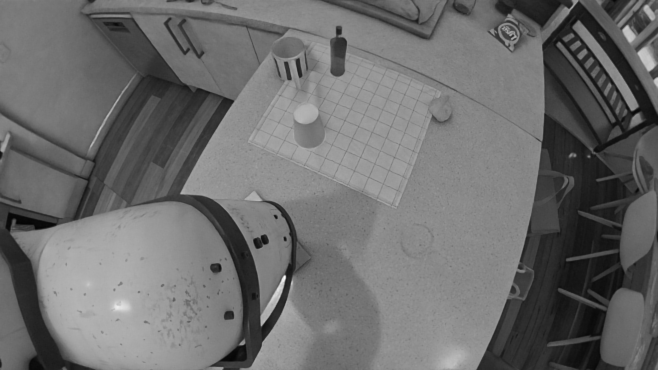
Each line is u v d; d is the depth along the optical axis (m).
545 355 1.250
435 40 0.673
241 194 0.565
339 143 0.591
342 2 0.679
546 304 1.336
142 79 1.687
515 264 0.533
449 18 0.701
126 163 1.526
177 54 1.127
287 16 0.687
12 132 0.679
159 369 0.067
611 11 2.015
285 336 0.500
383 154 0.587
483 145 0.598
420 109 0.615
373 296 0.521
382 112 0.610
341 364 0.488
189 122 1.589
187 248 0.081
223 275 0.091
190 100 1.628
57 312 0.054
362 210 0.560
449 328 0.504
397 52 0.656
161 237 0.077
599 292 1.331
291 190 0.567
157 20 0.853
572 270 1.382
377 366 0.487
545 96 1.696
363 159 0.583
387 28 0.678
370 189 0.569
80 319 0.055
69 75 1.013
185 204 0.101
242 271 0.101
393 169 0.579
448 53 0.662
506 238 0.547
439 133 0.602
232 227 0.111
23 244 0.062
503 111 0.623
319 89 0.623
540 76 0.664
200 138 1.562
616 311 0.771
